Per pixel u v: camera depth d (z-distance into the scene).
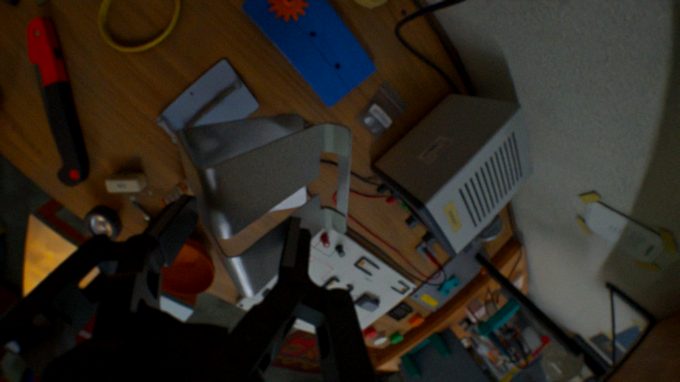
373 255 0.451
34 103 0.158
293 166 0.117
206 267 0.341
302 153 0.121
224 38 0.229
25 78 0.137
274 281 0.404
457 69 0.334
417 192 0.263
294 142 0.112
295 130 0.161
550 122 0.261
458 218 0.273
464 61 0.328
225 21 0.220
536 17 0.163
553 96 0.224
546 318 0.367
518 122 0.236
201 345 0.055
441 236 0.277
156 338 0.051
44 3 0.110
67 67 0.164
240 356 0.052
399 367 0.714
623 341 0.347
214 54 0.235
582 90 0.177
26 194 0.729
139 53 0.199
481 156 0.239
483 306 0.625
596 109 0.175
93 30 0.161
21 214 0.746
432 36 0.300
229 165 0.081
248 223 0.099
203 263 0.343
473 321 0.659
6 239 0.728
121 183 0.237
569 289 0.549
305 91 0.292
